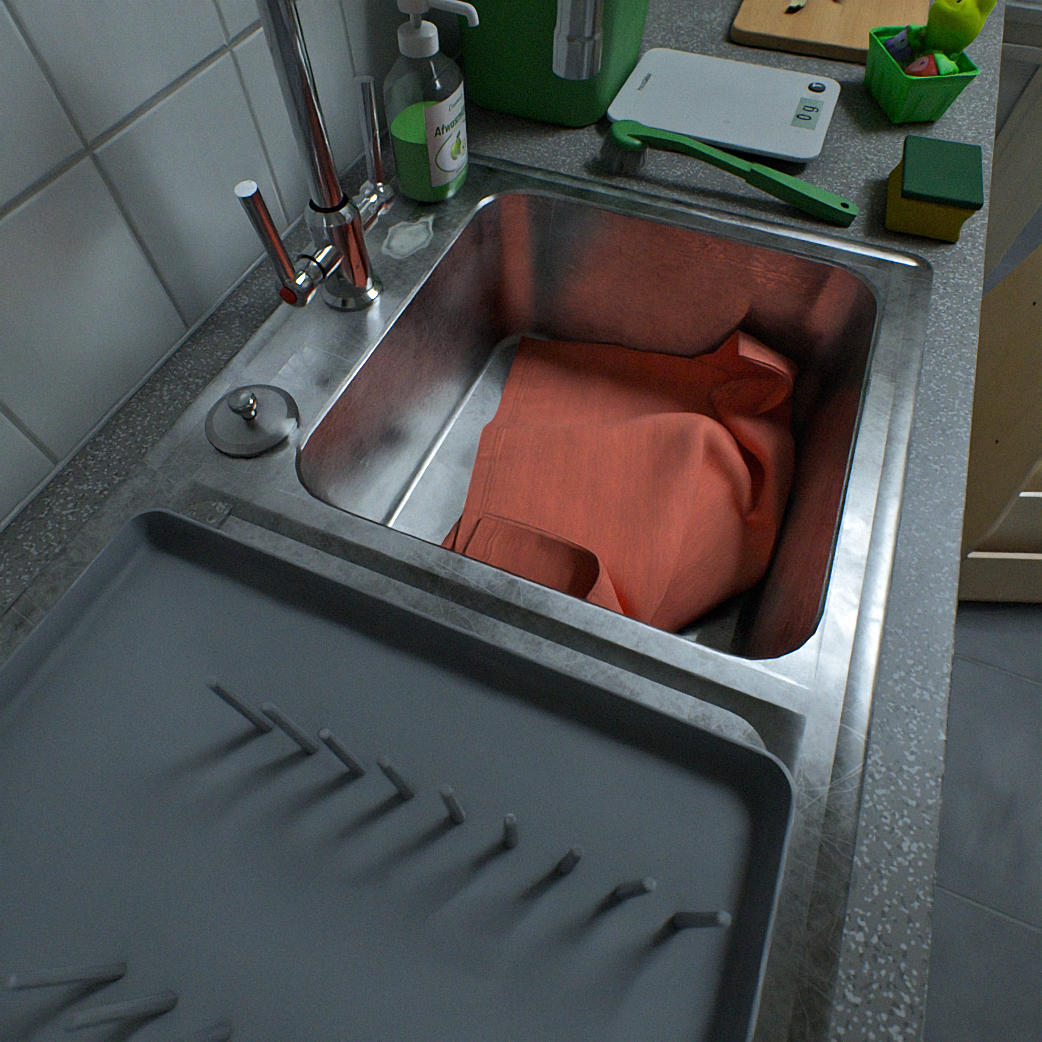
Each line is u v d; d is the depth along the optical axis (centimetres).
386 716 37.5
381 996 30.7
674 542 55.9
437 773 35.9
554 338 77.2
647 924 32.2
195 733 37.1
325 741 29.3
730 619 59.0
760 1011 30.3
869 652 39.1
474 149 68.6
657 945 31.7
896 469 46.1
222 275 55.9
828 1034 29.9
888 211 61.2
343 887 33.0
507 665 38.6
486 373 75.0
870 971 31.3
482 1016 30.3
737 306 65.0
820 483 51.8
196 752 36.5
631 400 72.1
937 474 46.3
